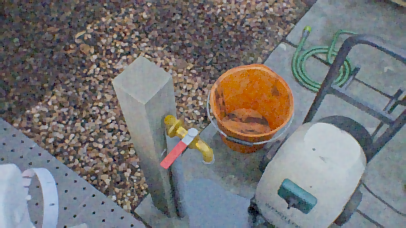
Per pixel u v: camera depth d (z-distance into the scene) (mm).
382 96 1840
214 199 1607
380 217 1579
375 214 1584
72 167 1678
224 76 1595
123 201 1611
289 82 1880
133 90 826
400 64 1924
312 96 1842
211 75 1898
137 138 1031
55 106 1816
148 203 1602
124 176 1656
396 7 2094
